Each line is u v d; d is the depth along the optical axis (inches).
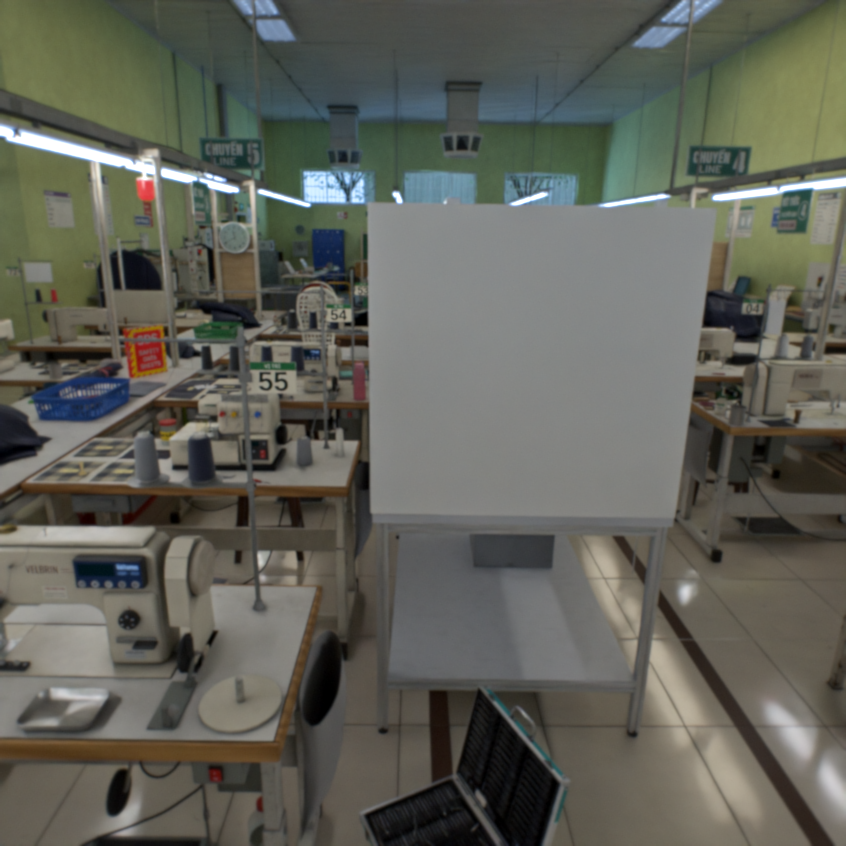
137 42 388.37
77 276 323.66
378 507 74.76
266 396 95.23
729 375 169.73
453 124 535.69
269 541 112.39
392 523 76.01
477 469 73.35
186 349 184.25
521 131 719.67
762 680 95.93
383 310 68.29
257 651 54.72
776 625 109.79
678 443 72.32
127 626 50.79
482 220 65.64
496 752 70.77
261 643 55.80
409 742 83.35
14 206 278.01
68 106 312.55
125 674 51.57
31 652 54.04
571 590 103.14
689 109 498.23
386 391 70.81
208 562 52.24
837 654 93.39
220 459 96.17
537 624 93.93
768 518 143.87
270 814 50.23
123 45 369.93
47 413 124.16
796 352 206.76
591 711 89.28
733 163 248.47
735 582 123.53
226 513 150.94
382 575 78.34
